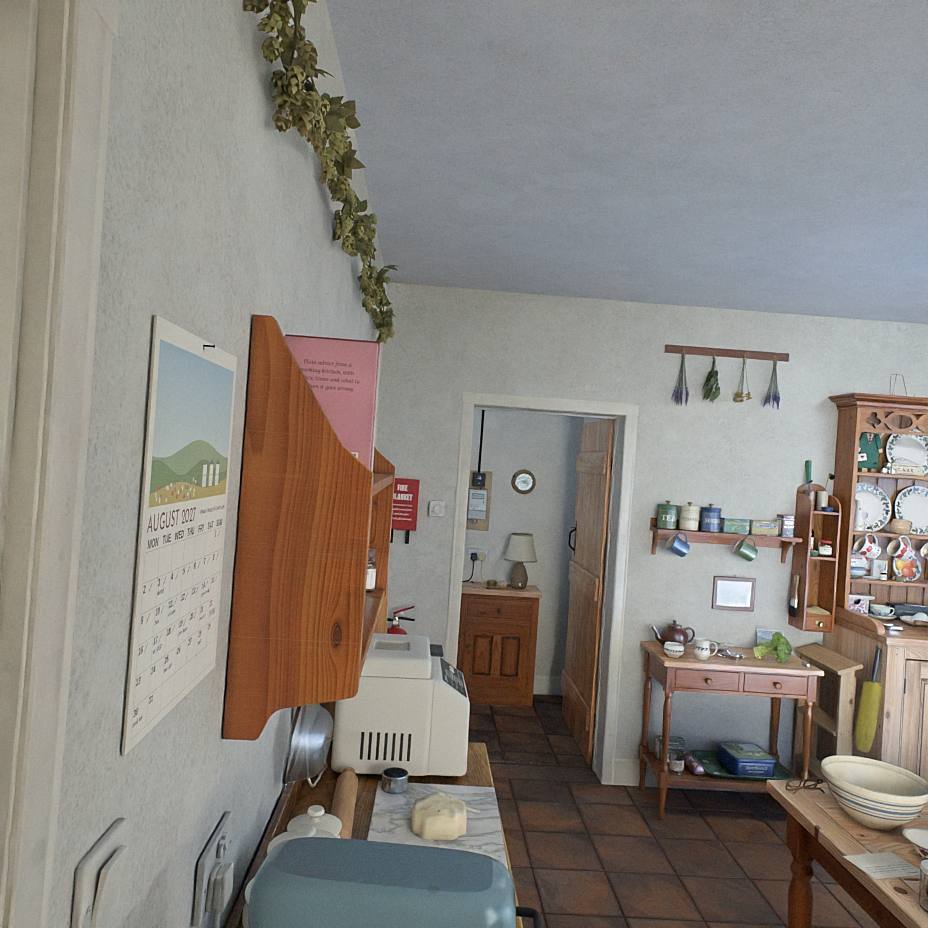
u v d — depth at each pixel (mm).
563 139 2114
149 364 719
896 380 4133
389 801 1754
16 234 513
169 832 888
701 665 3654
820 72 1695
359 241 1883
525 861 3209
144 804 796
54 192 524
